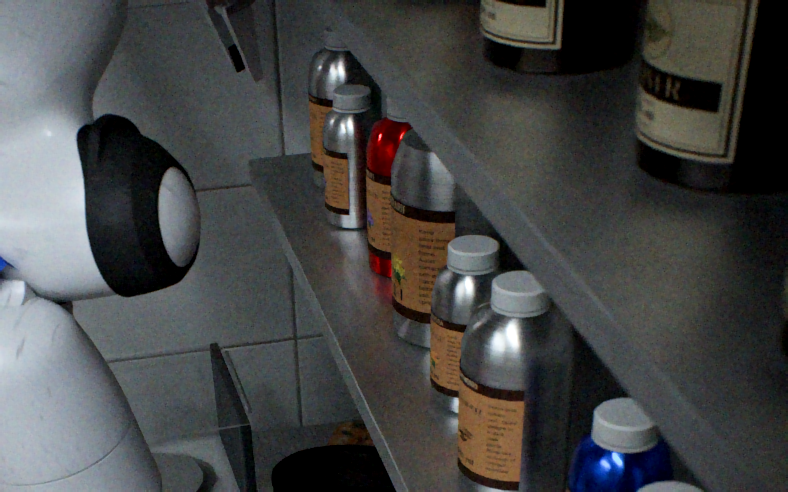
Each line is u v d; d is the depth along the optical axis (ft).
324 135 4.248
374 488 5.404
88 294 2.768
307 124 5.274
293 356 5.922
